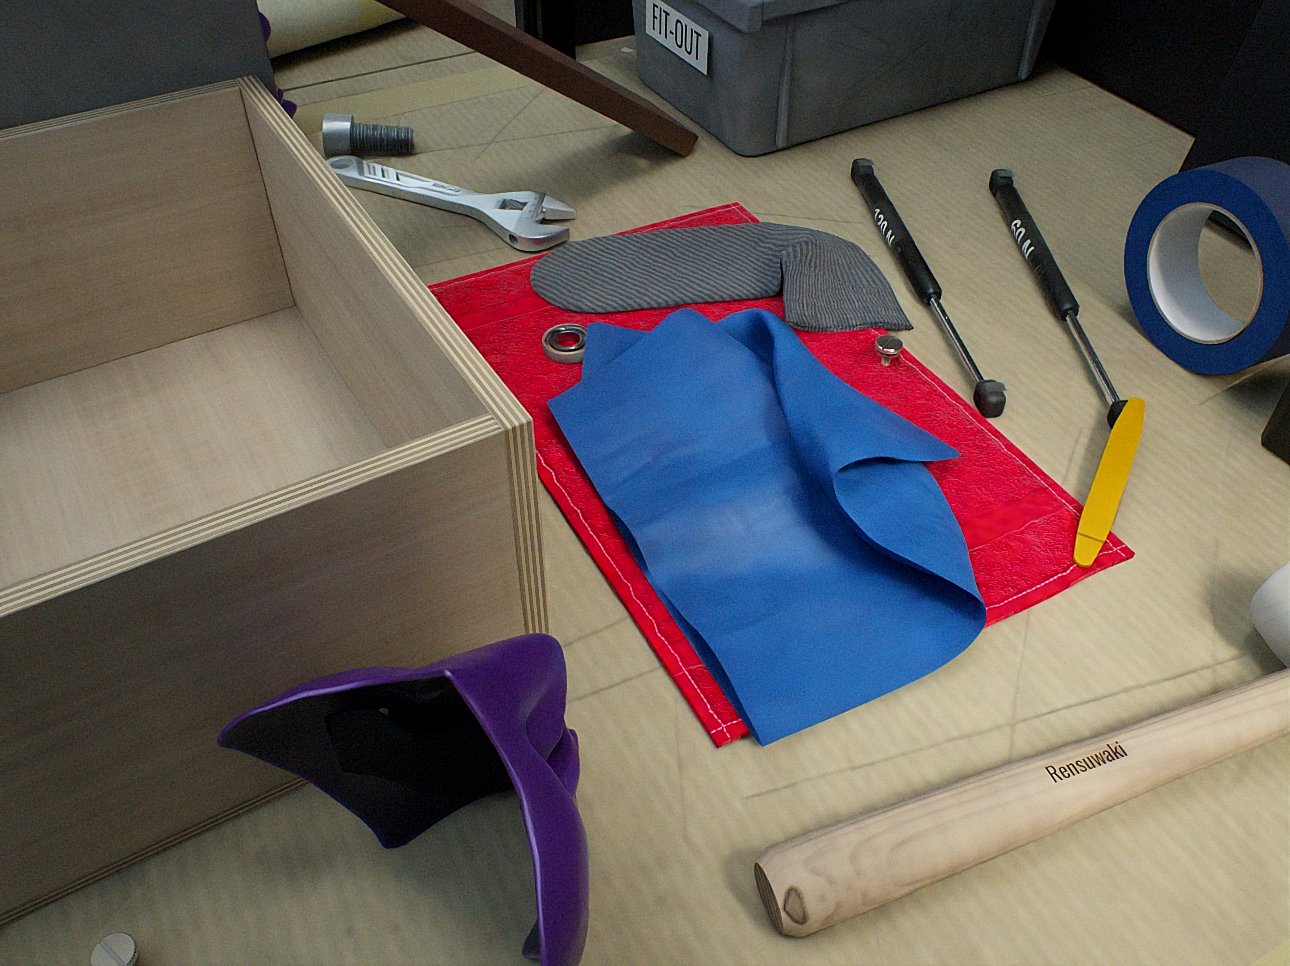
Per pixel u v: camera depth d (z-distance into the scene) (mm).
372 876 436
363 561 403
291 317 688
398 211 796
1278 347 614
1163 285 677
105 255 616
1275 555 562
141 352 662
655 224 777
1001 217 795
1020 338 692
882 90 874
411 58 983
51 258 602
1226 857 444
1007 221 791
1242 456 615
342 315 579
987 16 879
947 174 839
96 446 602
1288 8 709
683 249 746
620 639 521
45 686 362
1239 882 437
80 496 574
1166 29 879
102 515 565
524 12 966
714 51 823
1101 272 745
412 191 797
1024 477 595
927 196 816
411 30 1027
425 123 894
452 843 447
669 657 508
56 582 347
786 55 797
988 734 485
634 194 815
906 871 412
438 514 408
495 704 358
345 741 408
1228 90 751
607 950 416
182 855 442
